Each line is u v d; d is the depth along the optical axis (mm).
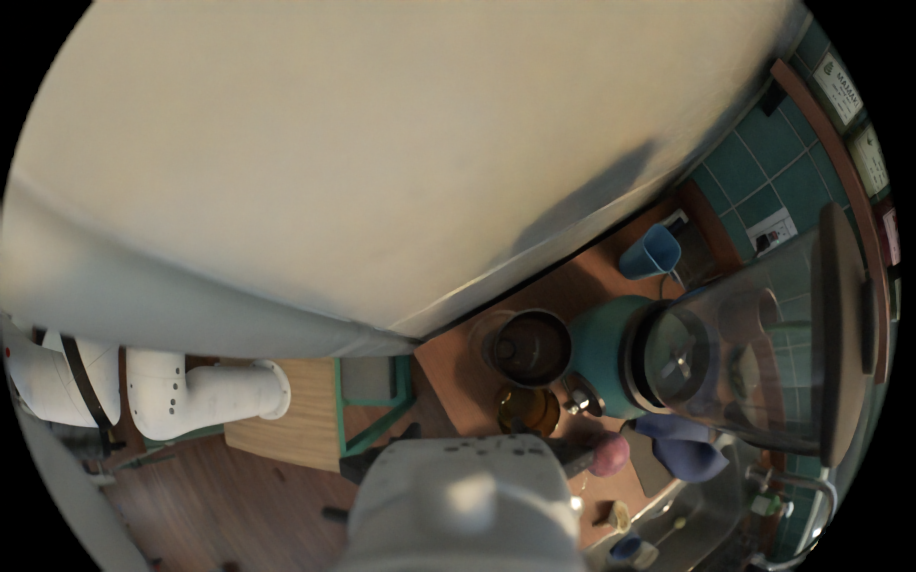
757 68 77
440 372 396
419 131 61
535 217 166
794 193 169
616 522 271
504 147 83
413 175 75
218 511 1052
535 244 235
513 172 102
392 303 178
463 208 110
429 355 403
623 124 102
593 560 279
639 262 345
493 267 232
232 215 50
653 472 317
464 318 466
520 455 118
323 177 58
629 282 407
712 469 263
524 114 71
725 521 256
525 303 412
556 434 360
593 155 120
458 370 395
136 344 56
